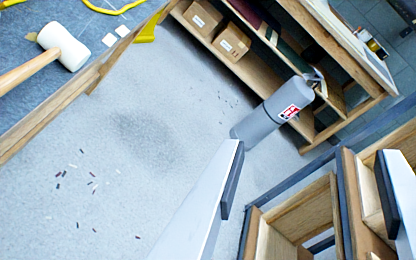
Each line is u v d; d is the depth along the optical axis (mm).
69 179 1638
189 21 2981
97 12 914
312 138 3260
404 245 93
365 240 1466
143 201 1837
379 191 116
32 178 1528
